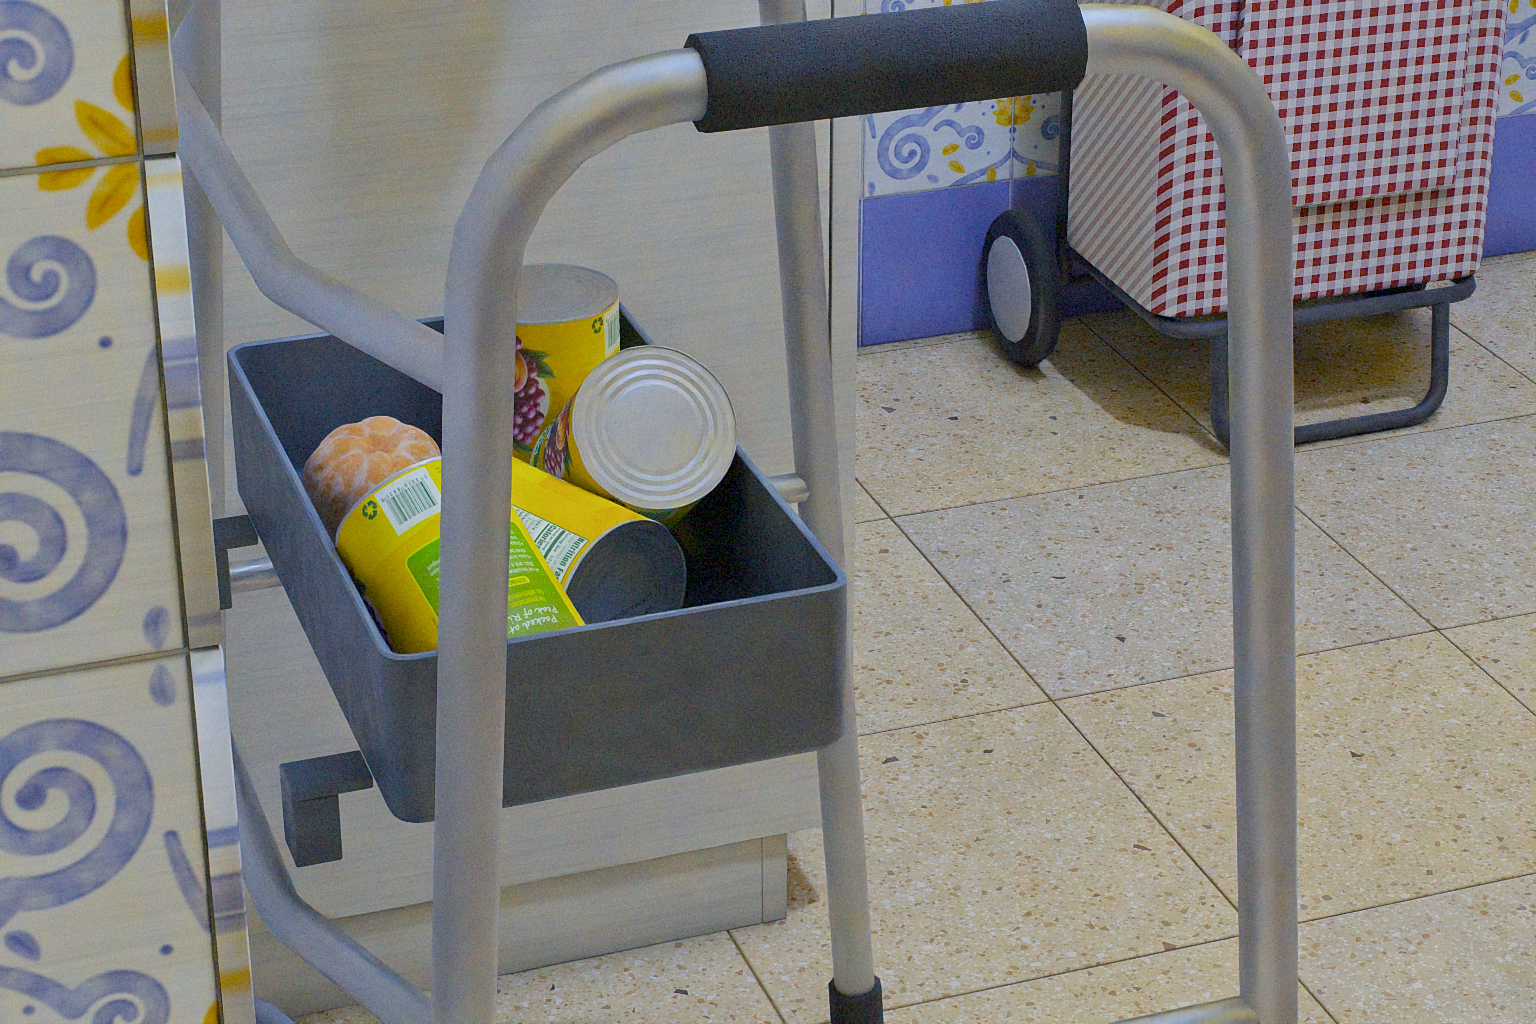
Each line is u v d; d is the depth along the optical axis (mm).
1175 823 2250
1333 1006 2049
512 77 1818
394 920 2034
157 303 933
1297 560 2617
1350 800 2277
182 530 899
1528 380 2946
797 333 1767
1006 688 2425
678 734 1324
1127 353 3003
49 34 828
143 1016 962
